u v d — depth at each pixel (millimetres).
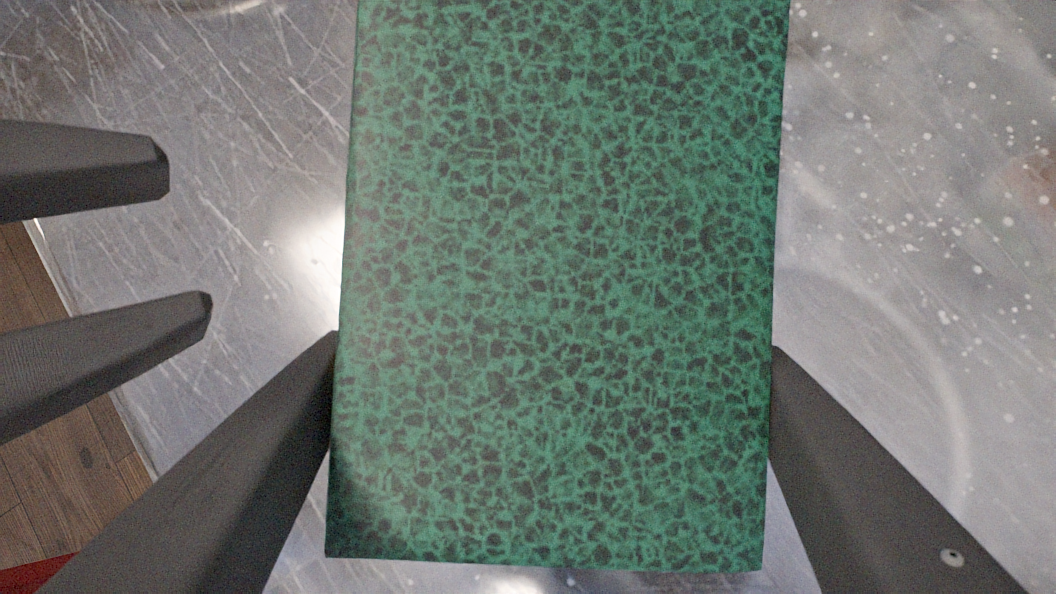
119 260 242
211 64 252
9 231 1283
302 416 111
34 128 90
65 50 260
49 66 260
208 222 240
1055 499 193
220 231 239
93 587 78
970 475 196
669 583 201
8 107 259
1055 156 211
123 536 85
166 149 247
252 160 243
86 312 239
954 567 83
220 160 244
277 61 249
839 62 224
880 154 217
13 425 84
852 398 205
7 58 263
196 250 239
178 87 252
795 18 229
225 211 240
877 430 202
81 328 87
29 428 90
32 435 1203
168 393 230
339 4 250
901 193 214
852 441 105
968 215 210
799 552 199
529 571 206
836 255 213
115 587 78
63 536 1163
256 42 251
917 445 200
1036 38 218
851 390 205
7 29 265
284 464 103
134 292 239
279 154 242
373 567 212
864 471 99
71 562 81
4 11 267
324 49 247
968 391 201
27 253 1270
